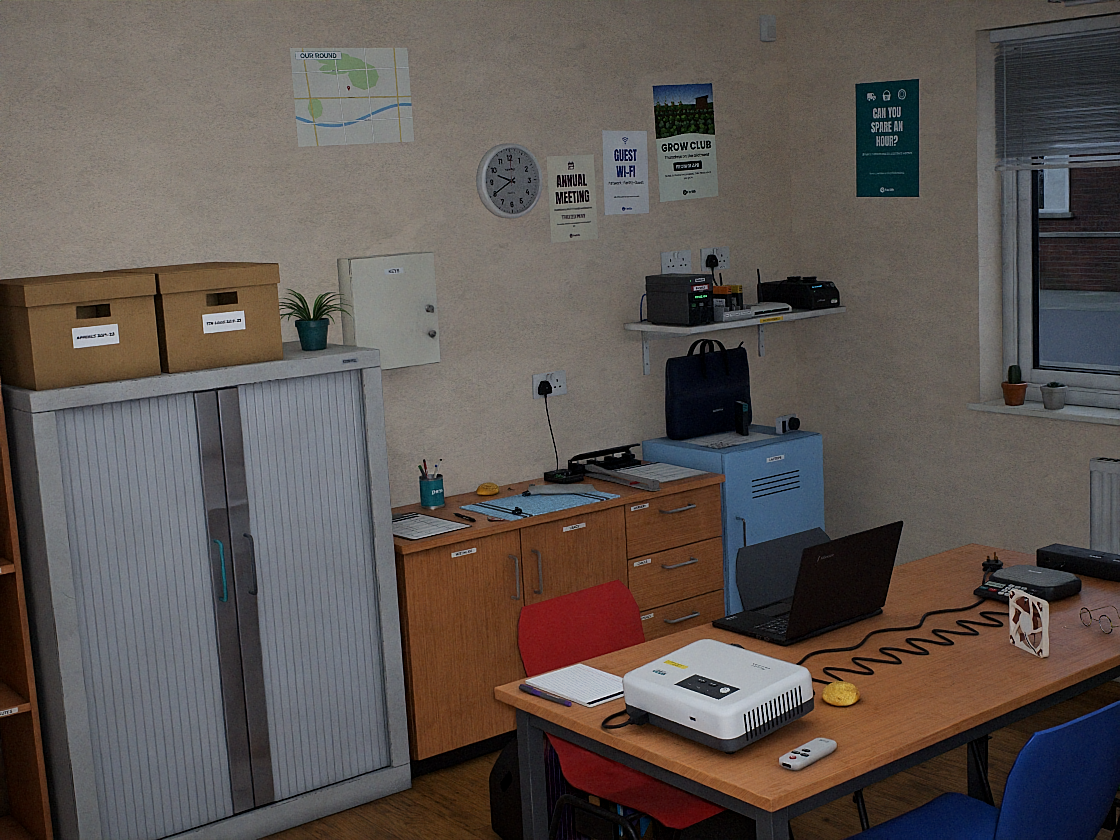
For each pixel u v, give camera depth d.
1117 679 5.000
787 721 2.728
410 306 4.767
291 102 4.540
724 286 5.284
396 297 4.732
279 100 4.515
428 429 4.953
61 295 3.699
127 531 3.854
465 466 5.057
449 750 4.525
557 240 5.209
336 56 4.619
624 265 5.406
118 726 3.886
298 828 4.203
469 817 4.217
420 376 4.915
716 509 5.124
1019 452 5.211
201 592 3.997
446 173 4.905
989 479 5.329
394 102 4.760
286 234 4.571
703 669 2.827
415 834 4.124
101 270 4.226
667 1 5.418
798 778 2.555
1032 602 3.127
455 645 4.504
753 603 3.852
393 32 4.735
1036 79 5.000
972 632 3.292
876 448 5.728
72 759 3.795
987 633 3.279
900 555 5.706
